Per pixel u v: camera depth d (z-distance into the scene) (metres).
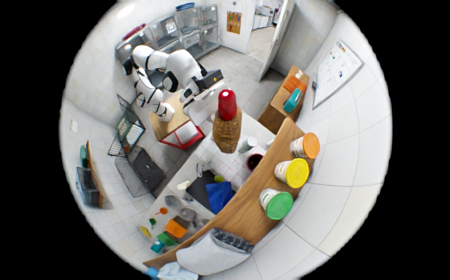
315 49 1.106
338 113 0.306
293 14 0.755
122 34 0.603
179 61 0.264
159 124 0.934
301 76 1.083
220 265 0.116
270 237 0.223
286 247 0.125
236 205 0.301
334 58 0.409
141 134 1.747
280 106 0.906
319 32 0.712
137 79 0.460
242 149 0.625
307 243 0.082
